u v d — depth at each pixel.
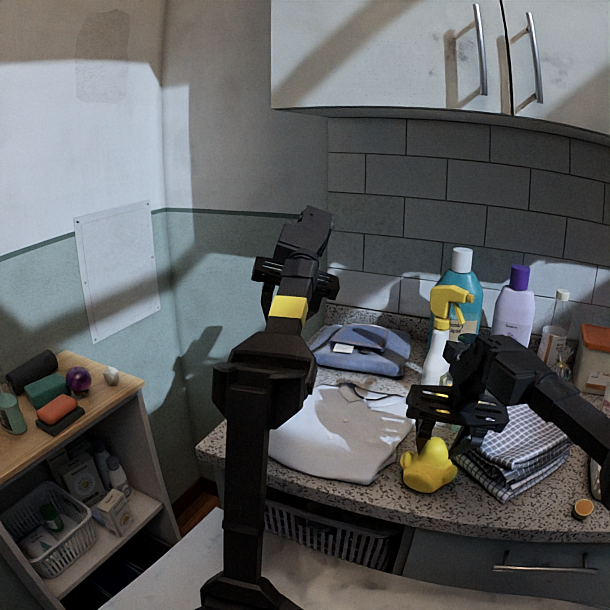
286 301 0.564
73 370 0.814
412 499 0.588
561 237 0.879
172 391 1.502
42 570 0.673
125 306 1.243
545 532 0.476
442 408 0.552
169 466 1.519
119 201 1.162
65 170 0.963
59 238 0.987
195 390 1.550
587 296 0.886
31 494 0.860
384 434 0.727
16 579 0.802
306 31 0.699
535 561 0.518
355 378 0.933
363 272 1.123
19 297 0.890
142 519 0.980
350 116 0.979
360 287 1.139
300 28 0.701
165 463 1.495
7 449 0.633
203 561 0.631
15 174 0.818
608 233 0.817
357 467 0.631
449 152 0.936
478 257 0.984
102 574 1.102
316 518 0.737
